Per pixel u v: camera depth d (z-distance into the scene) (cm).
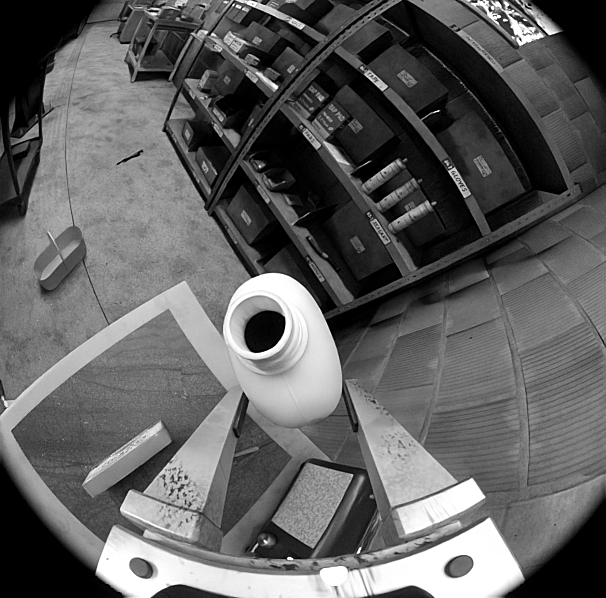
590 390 14.7
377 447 6.5
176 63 130.6
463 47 36.2
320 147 82.4
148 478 17.0
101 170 88.1
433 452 36.1
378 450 6.3
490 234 62.5
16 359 28.4
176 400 25.6
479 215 62.3
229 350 8.3
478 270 92.8
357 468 25.7
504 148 70.5
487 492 18.9
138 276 96.4
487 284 77.5
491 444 27.3
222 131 102.9
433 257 122.6
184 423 24.8
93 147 82.9
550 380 26.1
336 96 86.9
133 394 21.5
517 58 32.5
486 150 64.3
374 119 84.4
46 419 9.4
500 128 64.4
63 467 7.9
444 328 76.5
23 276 40.9
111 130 95.0
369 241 117.3
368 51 70.9
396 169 76.0
